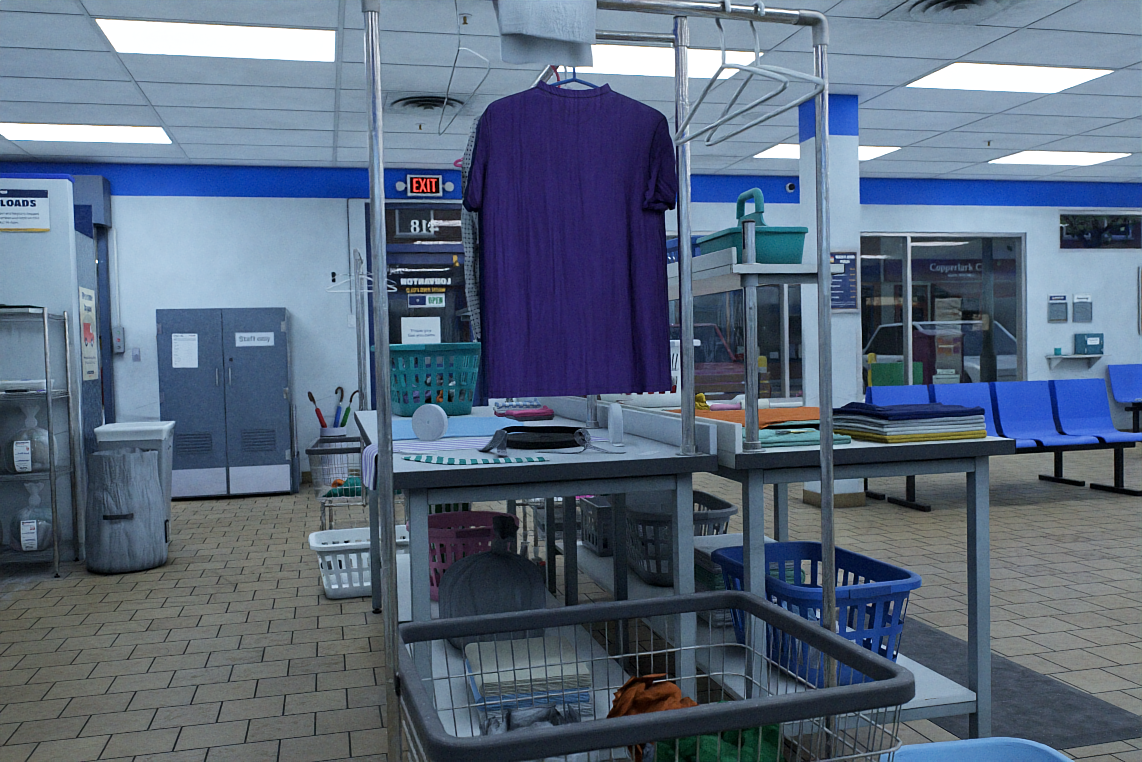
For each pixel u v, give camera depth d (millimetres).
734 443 2319
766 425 2831
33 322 5688
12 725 3169
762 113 7314
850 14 5184
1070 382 7507
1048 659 3563
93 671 3700
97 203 8293
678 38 2268
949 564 5110
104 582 5182
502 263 2256
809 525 6302
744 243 2333
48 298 5703
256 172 8879
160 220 8699
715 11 1581
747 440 2353
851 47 5764
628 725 1270
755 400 2344
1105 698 3166
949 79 6504
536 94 2257
